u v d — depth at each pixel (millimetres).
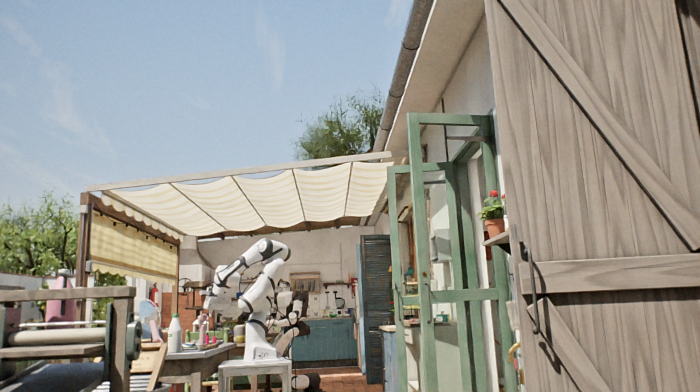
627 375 1315
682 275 1330
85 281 4878
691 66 1480
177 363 2764
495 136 3116
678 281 1328
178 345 2792
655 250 1366
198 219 6849
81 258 4894
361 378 8175
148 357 2413
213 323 9757
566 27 1520
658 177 1386
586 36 1507
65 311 1883
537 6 1545
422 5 3051
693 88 1466
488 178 3092
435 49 3680
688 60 1484
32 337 1761
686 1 1510
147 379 2304
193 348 3139
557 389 1328
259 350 3063
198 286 7582
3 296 1774
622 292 1355
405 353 3896
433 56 3781
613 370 1321
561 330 1340
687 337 1315
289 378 2933
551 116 1473
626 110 1450
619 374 1317
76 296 1784
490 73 3170
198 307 7564
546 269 1375
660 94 1447
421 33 3378
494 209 2852
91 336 1770
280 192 5986
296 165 5194
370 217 10134
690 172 1395
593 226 1398
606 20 1509
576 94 1459
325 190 6136
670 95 1443
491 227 2772
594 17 1516
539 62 1509
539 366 1345
